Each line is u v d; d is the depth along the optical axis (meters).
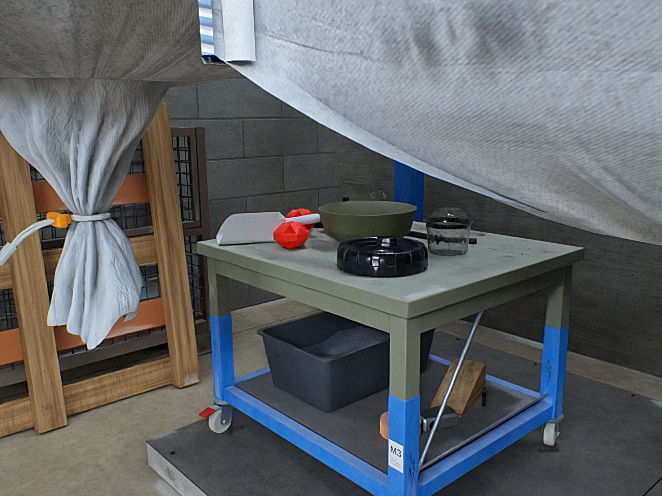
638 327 2.389
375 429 1.544
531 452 1.697
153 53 0.818
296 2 0.427
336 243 1.687
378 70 0.428
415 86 0.422
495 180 0.486
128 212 2.770
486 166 0.473
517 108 0.394
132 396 2.248
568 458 1.665
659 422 1.853
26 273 1.933
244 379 1.849
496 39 0.366
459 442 1.478
